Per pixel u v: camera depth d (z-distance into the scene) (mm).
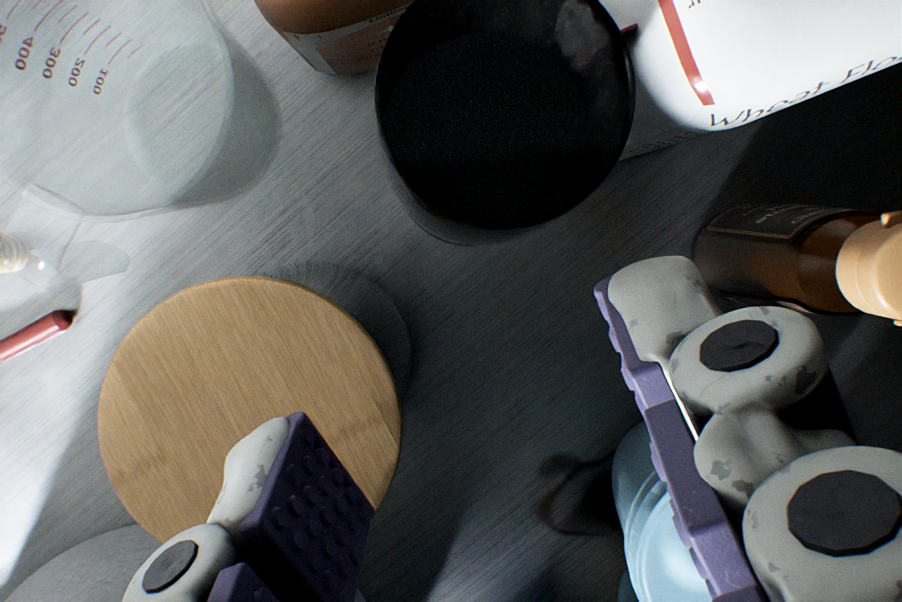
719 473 66
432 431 397
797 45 192
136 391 264
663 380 85
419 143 196
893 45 198
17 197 386
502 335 391
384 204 385
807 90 203
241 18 376
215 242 388
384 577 406
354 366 262
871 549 53
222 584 89
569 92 194
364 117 380
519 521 402
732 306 389
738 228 338
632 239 386
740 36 191
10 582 408
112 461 267
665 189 383
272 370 263
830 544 54
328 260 388
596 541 403
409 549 404
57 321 381
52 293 391
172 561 96
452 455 398
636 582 292
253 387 263
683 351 81
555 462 397
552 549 403
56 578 358
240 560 97
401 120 195
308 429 115
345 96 379
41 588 354
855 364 391
